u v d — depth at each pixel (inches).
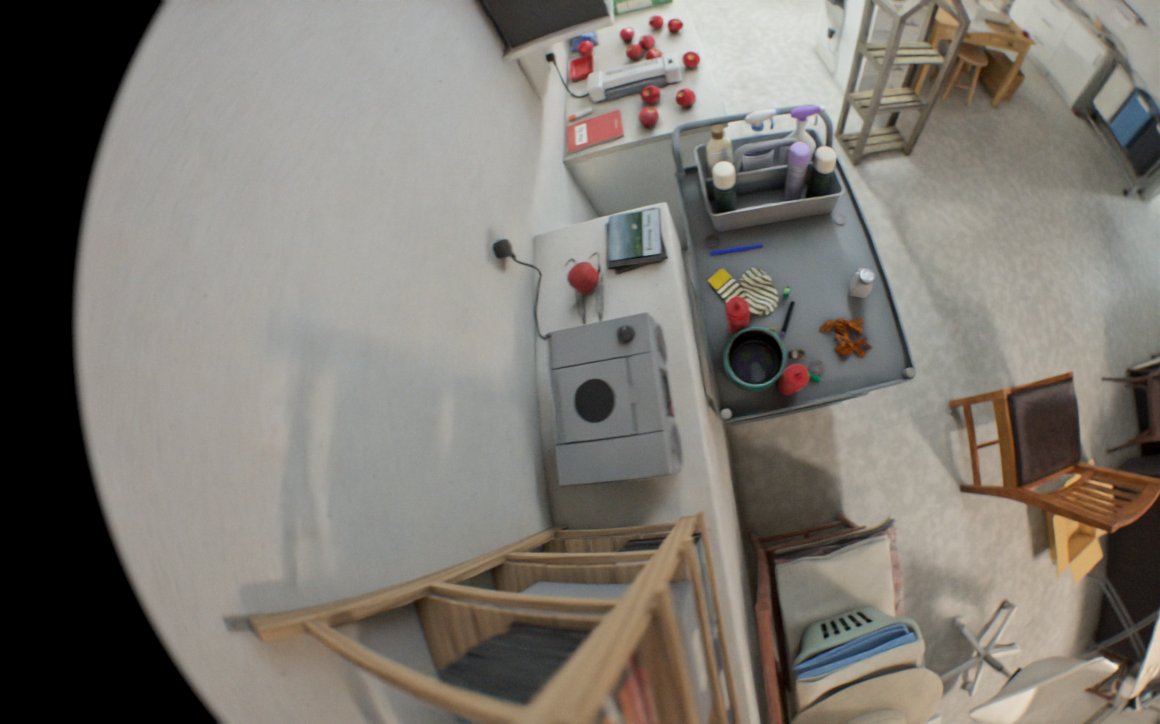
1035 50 81.40
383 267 15.74
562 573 17.68
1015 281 66.62
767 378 35.40
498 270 28.30
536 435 29.35
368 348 14.06
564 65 53.01
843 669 25.28
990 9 53.18
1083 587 40.80
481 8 25.71
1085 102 70.30
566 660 8.31
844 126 78.33
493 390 24.70
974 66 87.54
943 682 43.21
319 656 5.17
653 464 23.74
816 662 27.82
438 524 15.70
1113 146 71.62
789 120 86.20
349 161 13.04
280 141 8.33
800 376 28.75
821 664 27.77
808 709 24.52
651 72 47.37
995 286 67.15
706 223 41.64
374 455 12.95
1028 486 40.11
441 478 17.17
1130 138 55.48
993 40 57.57
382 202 15.76
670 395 27.34
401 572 11.88
